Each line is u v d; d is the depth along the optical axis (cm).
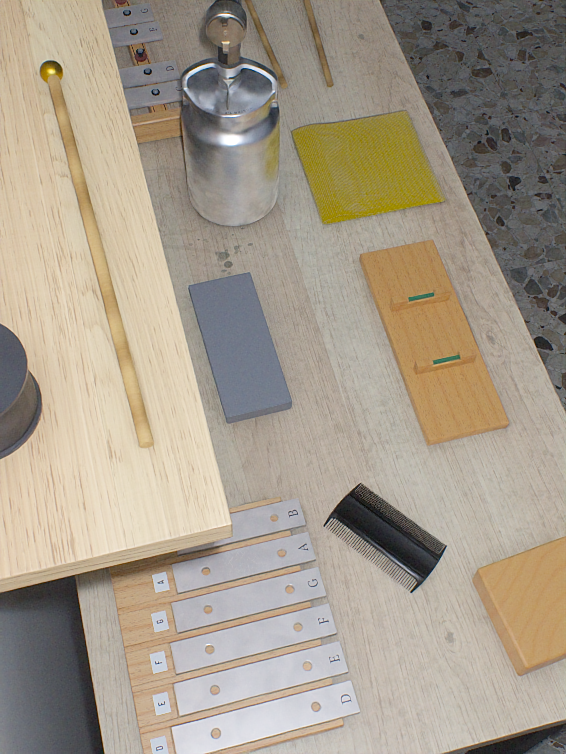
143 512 52.2
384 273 100.3
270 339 96.0
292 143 110.3
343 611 84.4
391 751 78.8
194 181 100.5
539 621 81.2
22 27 70.1
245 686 79.9
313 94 114.0
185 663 80.7
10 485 52.8
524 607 81.7
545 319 195.1
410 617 84.2
